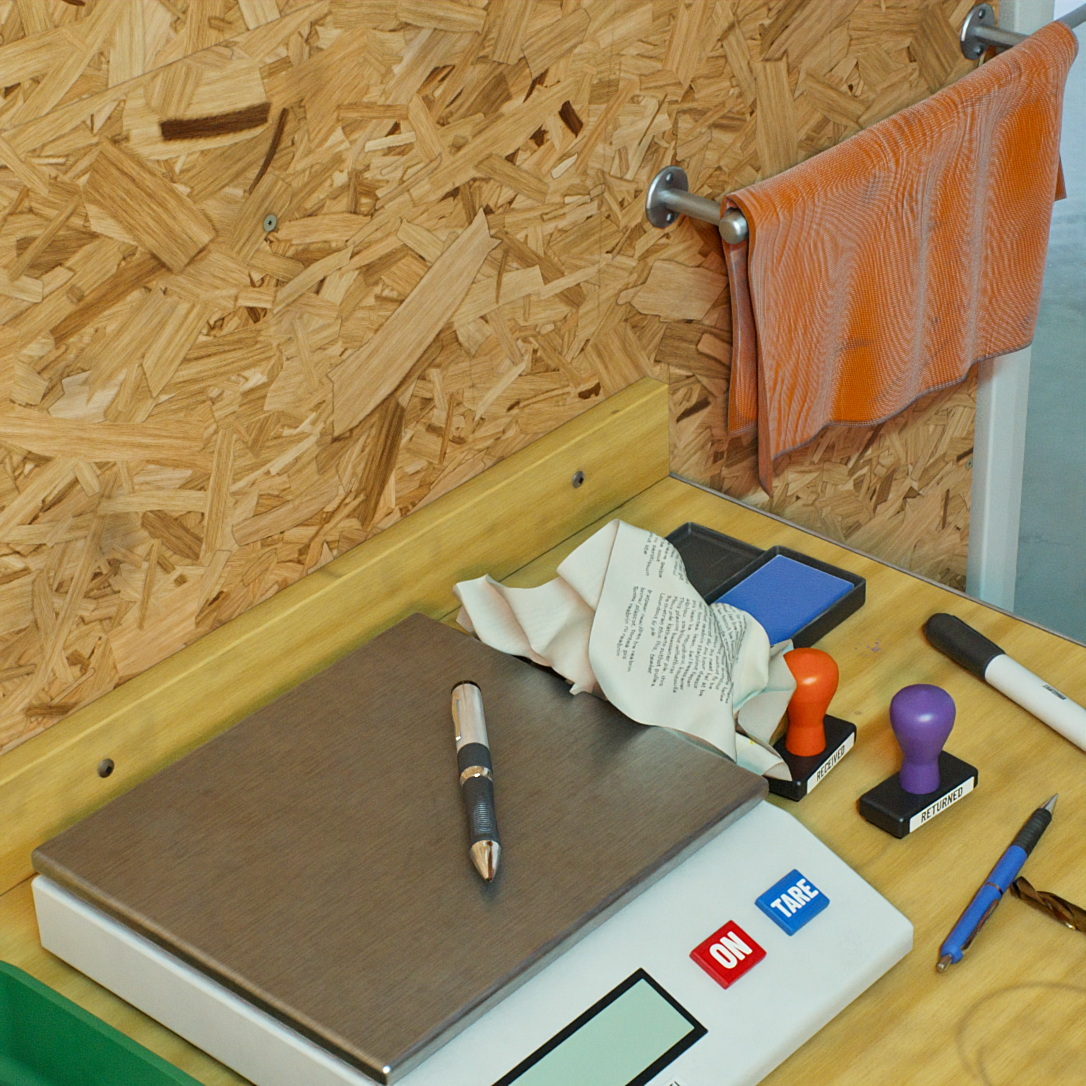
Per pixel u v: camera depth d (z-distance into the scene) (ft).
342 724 4.252
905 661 4.702
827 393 5.324
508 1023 3.741
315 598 4.575
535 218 4.791
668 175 5.017
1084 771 4.428
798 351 5.185
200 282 4.229
